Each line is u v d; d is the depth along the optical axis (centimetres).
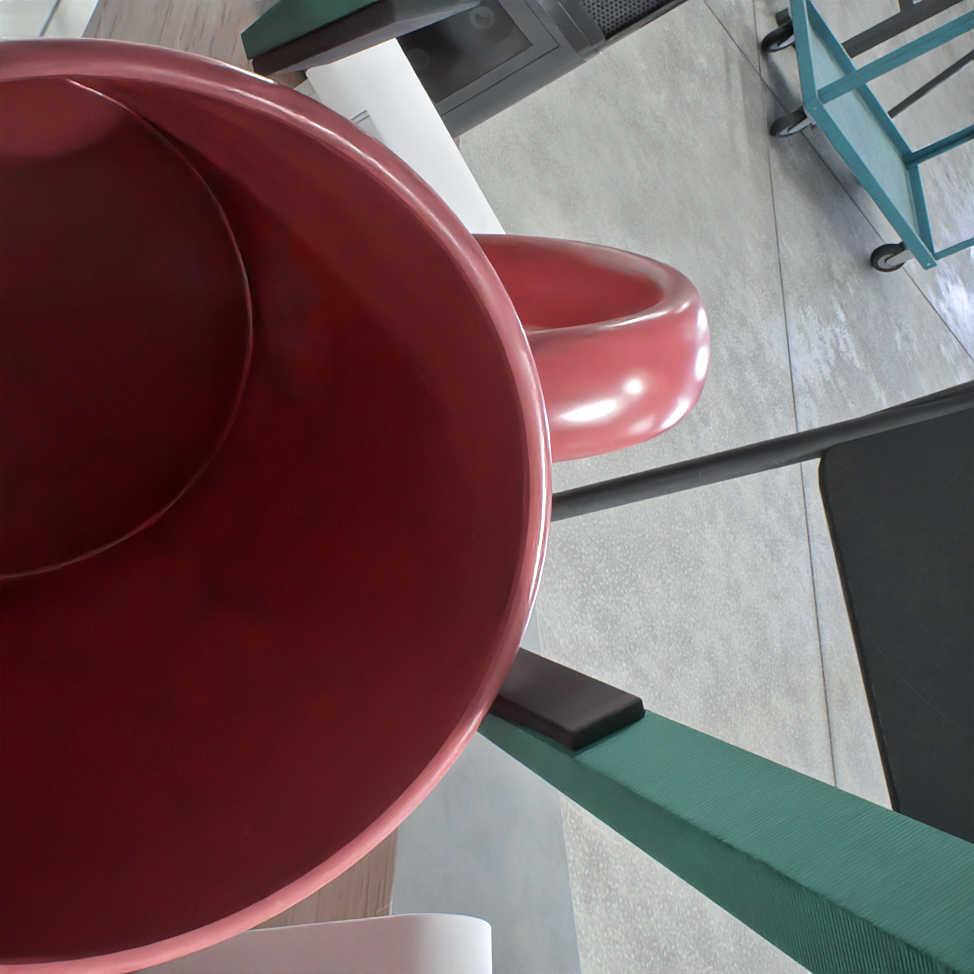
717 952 188.4
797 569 259.4
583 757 12.3
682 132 289.9
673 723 12.6
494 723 13.7
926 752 79.3
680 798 11.2
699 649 215.0
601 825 175.8
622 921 172.3
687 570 221.1
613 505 94.8
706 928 188.2
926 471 84.7
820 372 310.7
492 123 218.5
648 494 93.5
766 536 252.6
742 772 11.4
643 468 220.7
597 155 248.7
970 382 85.4
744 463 90.5
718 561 231.9
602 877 172.0
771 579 247.7
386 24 11.0
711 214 287.4
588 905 167.5
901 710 80.7
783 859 10.1
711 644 219.0
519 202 216.8
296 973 20.7
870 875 9.6
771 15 381.0
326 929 20.8
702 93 309.4
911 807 78.7
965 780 77.8
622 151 259.1
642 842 11.7
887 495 85.4
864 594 84.0
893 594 83.2
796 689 240.0
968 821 77.1
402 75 27.7
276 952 20.9
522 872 83.1
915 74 523.9
